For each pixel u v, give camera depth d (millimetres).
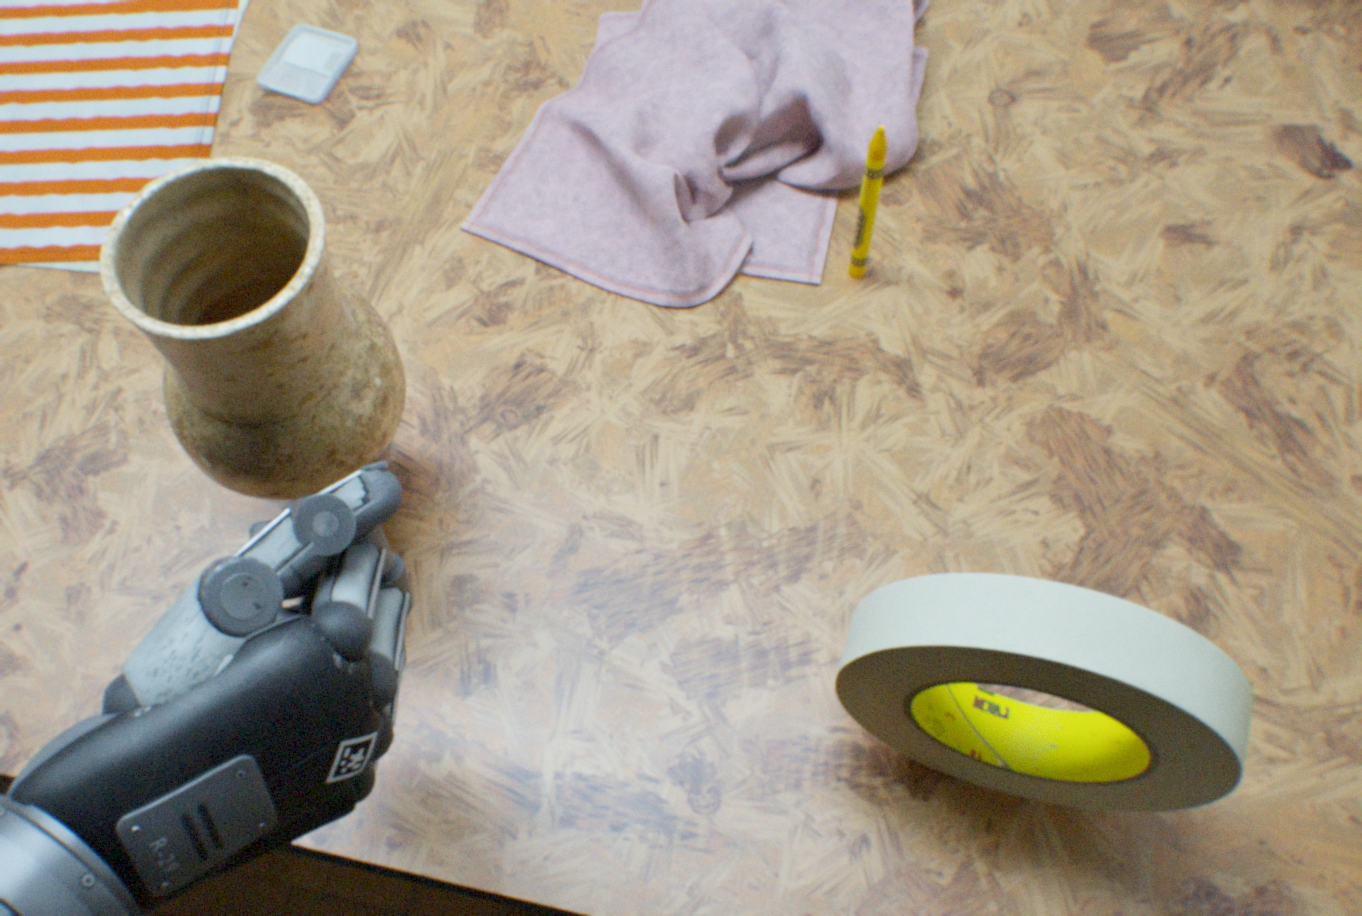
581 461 574
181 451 593
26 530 581
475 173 651
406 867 501
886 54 627
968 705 480
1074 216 610
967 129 638
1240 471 546
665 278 605
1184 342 575
